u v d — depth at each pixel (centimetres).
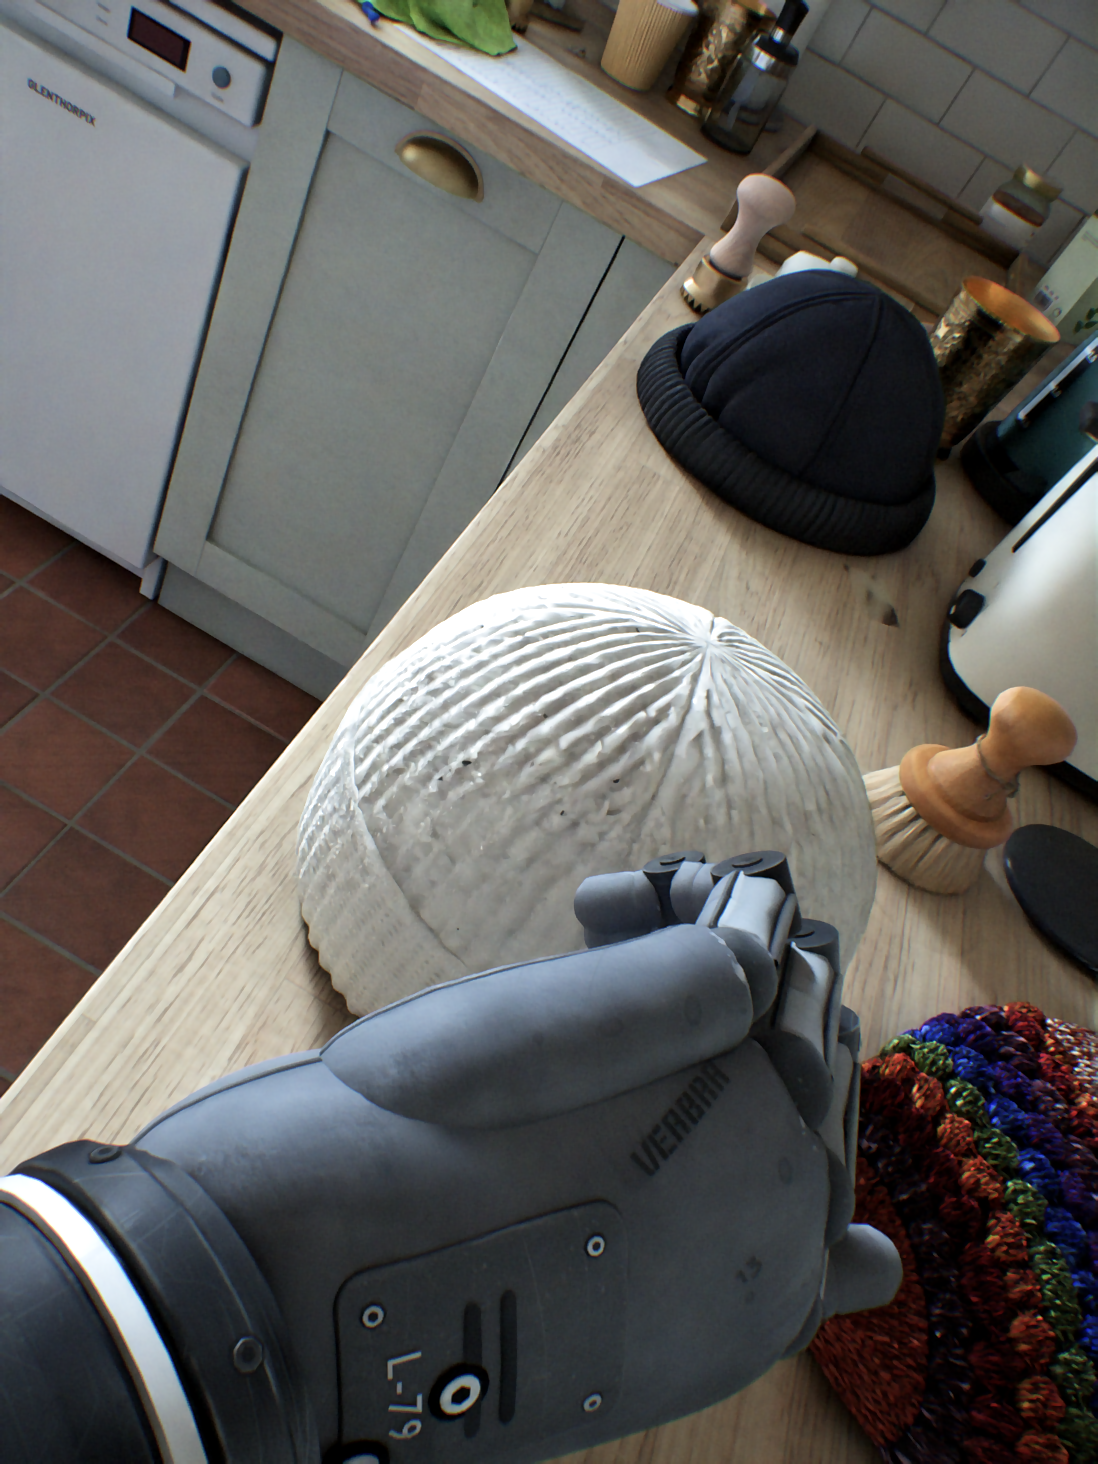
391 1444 14.1
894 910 54.2
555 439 71.2
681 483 73.8
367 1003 37.8
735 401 73.1
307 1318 13.5
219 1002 37.7
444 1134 14.6
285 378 138.4
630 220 109.6
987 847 54.7
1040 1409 34.6
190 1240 12.5
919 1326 36.5
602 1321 15.1
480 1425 14.7
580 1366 15.1
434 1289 13.9
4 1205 13.1
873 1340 36.7
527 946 33.4
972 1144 40.8
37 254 139.6
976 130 147.1
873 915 53.4
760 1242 16.3
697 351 76.6
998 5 139.0
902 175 138.8
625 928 22.6
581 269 117.7
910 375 72.7
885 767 61.8
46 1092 33.7
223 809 156.3
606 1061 15.5
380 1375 13.8
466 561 59.2
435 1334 14.0
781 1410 36.1
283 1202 13.7
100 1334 11.6
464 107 108.8
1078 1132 42.9
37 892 137.6
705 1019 16.1
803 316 72.3
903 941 53.0
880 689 66.8
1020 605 64.7
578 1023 15.5
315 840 39.1
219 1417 11.6
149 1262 12.2
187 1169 13.8
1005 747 52.4
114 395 148.0
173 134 124.7
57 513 163.8
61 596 170.1
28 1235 12.2
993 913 57.1
